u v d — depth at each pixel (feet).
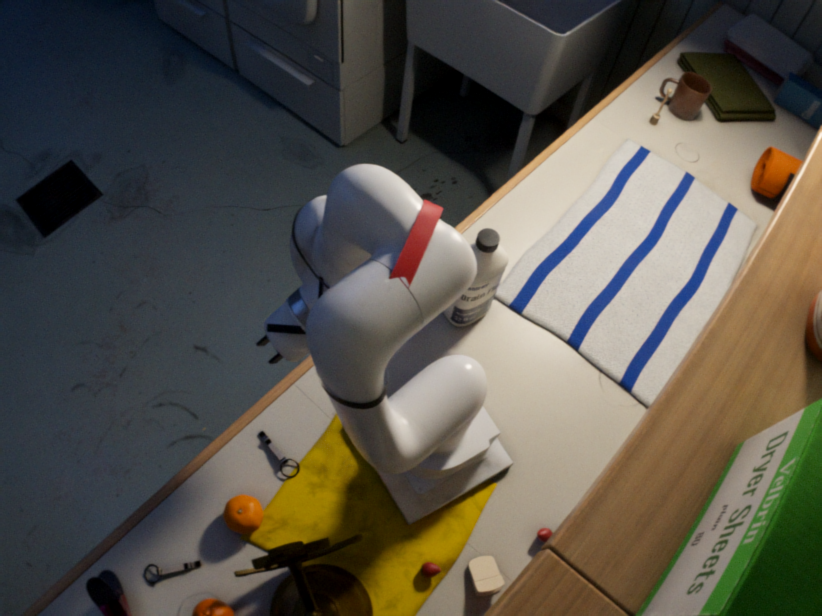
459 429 2.399
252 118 8.094
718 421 1.381
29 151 7.655
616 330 3.434
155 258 6.906
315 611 2.192
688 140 4.301
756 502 1.022
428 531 2.840
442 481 2.893
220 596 2.620
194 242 7.046
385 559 2.763
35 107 8.096
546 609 1.157
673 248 3.759
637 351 3.374
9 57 8.703
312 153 7.825
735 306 1.549
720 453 1.341
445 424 2.139
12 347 6.218
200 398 6.119
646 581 1.190
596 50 5.915
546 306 3.478
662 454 1.335
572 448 3.089
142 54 8.731
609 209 3.872
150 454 5.787
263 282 6.836
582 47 5.488
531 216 3.813
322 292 2.436
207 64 8.637
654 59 4.776
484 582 2.666
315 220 2.153
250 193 7.447
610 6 5.252
